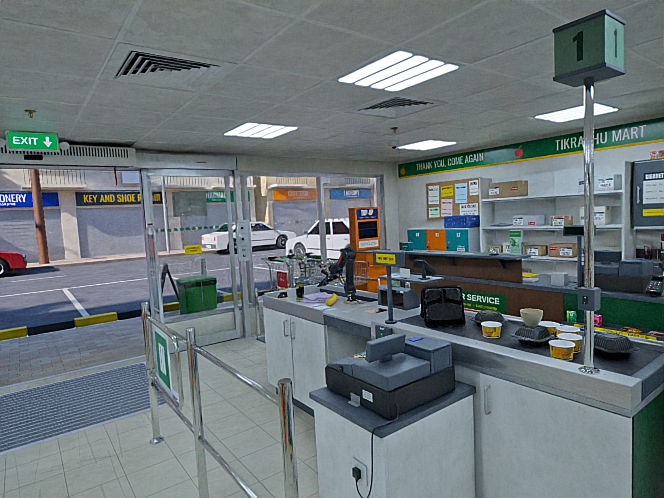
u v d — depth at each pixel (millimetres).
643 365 1657
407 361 1806
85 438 3043
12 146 3480
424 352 1821
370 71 2488
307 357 3080
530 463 1743
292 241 13687
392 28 1942
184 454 2763
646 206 4167
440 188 6360
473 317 2522
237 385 3873
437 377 1810
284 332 3256
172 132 3895
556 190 4971
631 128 4351
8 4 1564
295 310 3154
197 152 5054
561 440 1630
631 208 4302
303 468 2539
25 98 2679
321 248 6341
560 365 1637
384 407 1668
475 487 2001
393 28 1943
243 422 3158
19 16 1656
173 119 3412
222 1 1624
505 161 5491
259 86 2684
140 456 2767
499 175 5585
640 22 2020
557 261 5037
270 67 2358
